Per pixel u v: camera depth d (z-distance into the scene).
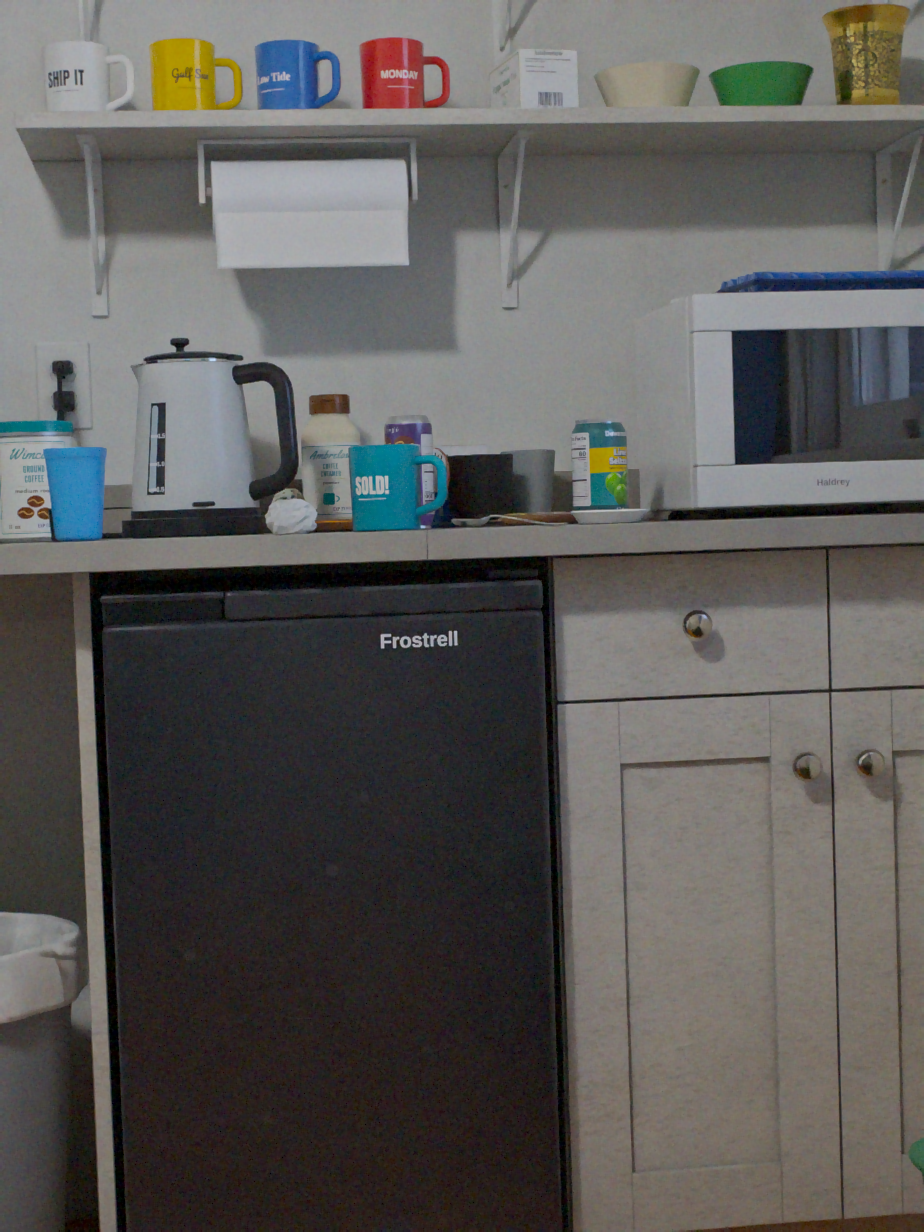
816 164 2.755
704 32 2.728
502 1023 2.220
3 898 2.664
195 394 2.412
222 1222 2.192
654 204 2.730
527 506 2.611
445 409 2.707
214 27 2.647
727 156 2.740
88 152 2.491
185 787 2.165
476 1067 2.219
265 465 2.681
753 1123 2.323
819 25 2.747
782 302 2.319
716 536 2.207
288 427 2.428
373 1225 2.213
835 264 2.765
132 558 2.130
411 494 2.274
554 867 2.311
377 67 2.506
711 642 2.283
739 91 2.579
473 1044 2.217
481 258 2.704
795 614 2.294
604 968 2.285
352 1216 2.209
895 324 2.337
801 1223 2.399
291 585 2.228
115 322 2.648
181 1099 2.180
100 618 2.407
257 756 2.173
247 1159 2.192
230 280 2.664
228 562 2.142
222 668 2.164
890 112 2.535
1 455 2.350
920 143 2.622
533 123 2.481
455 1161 2.221
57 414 2.546
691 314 2.314
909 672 2.314
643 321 2.565
